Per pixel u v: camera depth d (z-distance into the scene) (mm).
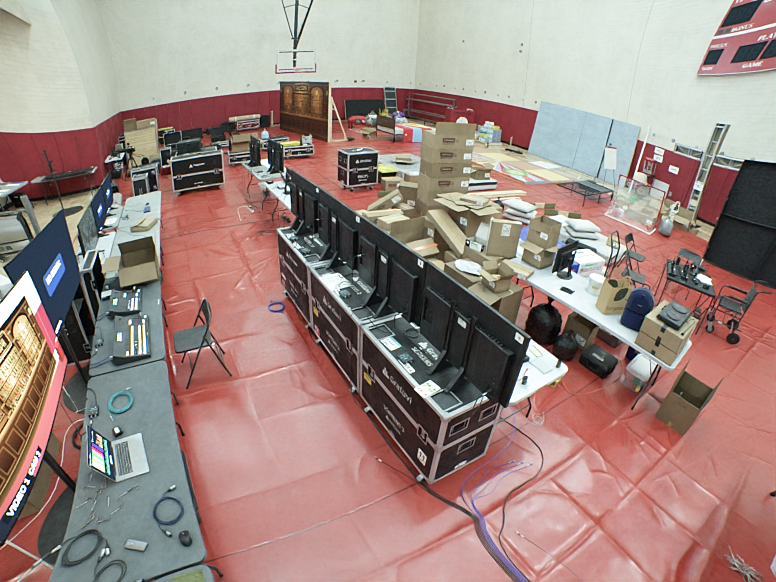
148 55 14525
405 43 20834
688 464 3005
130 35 13737
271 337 4537
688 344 3497
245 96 18119
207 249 6444
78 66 8359
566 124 14238
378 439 3396
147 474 2042
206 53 15927
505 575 2287
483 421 2762
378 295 3532
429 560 2418
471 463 3198
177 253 6283
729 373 4160
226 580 2129
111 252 4638
